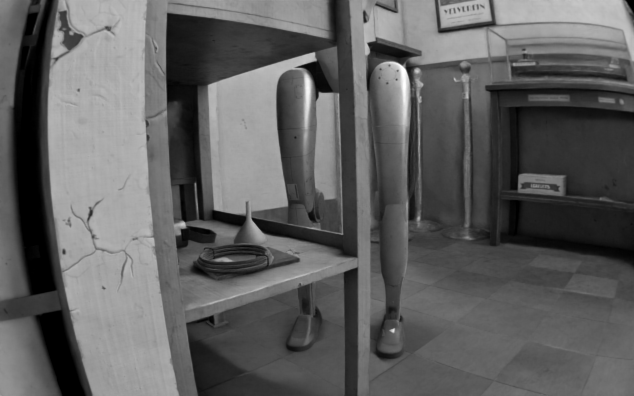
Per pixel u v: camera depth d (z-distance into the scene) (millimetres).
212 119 1604
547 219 1943
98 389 351
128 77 352
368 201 689
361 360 722
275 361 941
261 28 561
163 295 451
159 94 425
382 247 977
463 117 2067
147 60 409
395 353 925
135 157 367
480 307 1182
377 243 2068
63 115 313
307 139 949
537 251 1736
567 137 1791
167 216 448
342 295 1368
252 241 795
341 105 664
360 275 693
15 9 314
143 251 382
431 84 2376
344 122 665
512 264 1578
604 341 813
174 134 1066
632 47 1280
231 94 1706
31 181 632
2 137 345
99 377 352
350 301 710
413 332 1058
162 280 449
